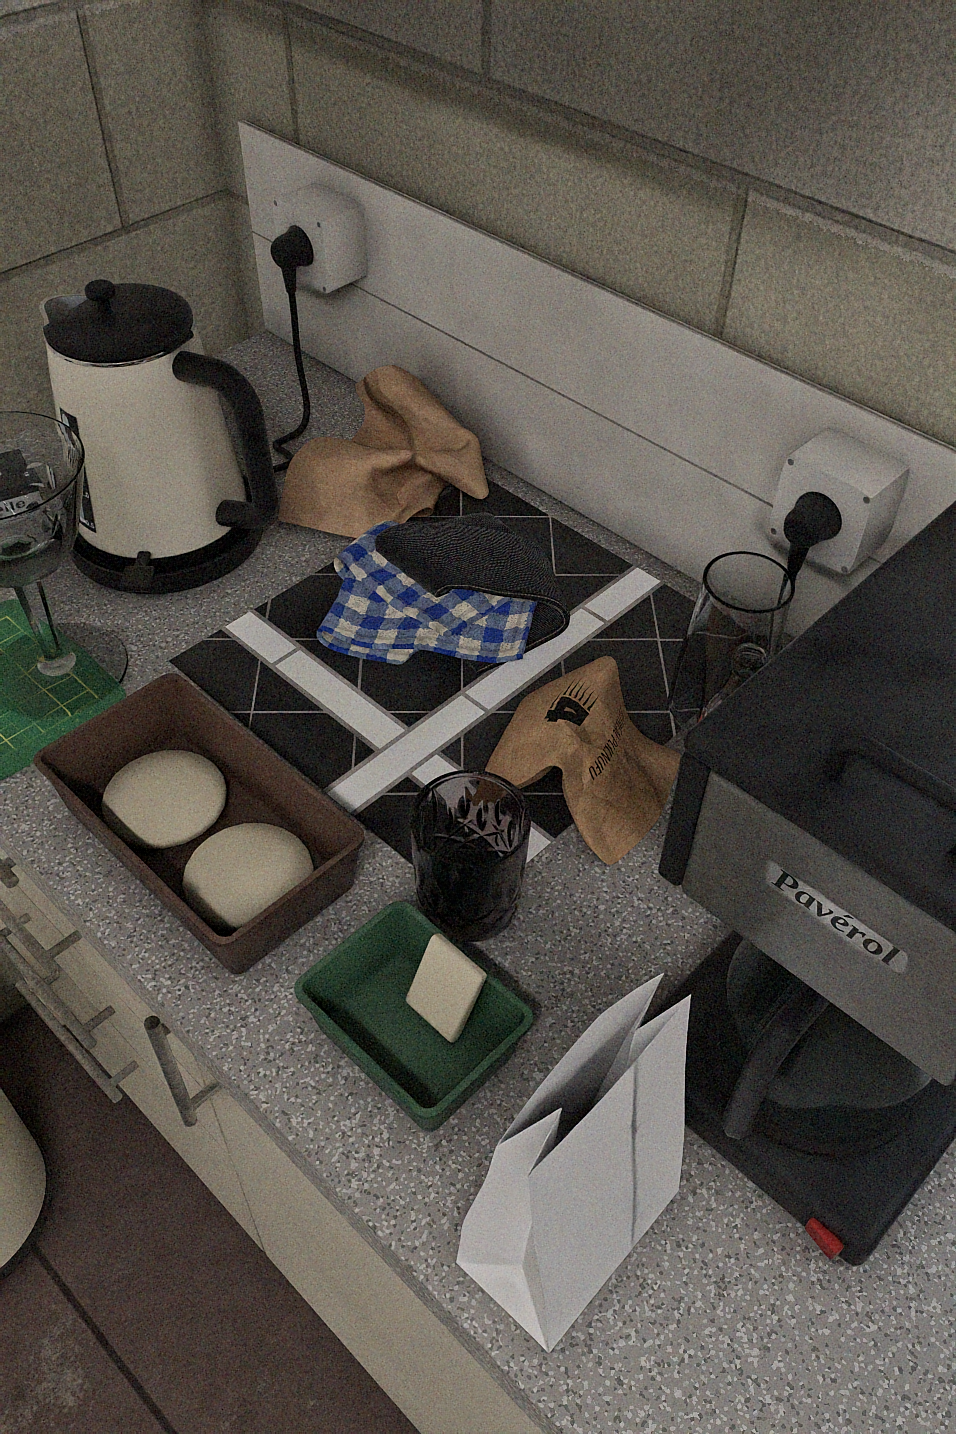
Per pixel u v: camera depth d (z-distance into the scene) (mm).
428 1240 682
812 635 556
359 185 1112
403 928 787
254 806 891
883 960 502
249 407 934
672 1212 695
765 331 890
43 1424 1410
